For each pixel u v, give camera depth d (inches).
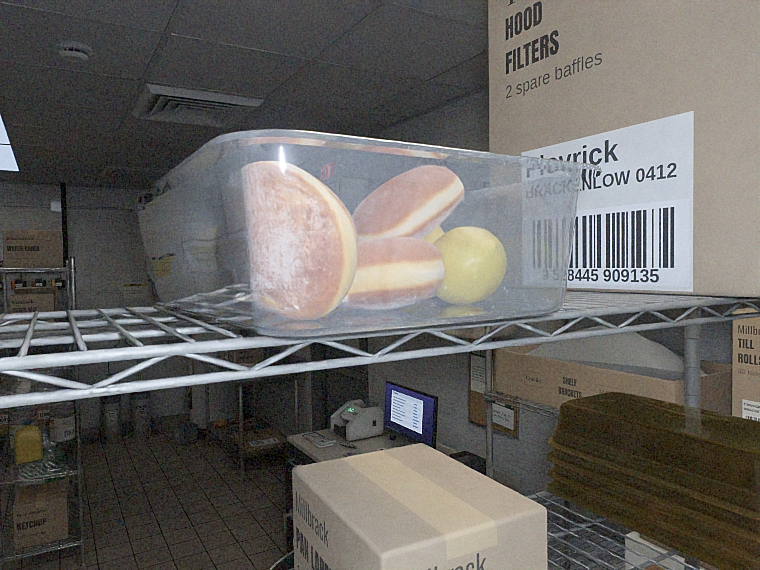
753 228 20.17
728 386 63.47
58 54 91.18
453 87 111.37
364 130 146.27
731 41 20.60
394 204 16.43
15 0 72.77
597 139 25.61
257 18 79.11
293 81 106.38
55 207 226.20
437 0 74.65
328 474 21.68
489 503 18.82
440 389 126.78
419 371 133.86
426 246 14.94
